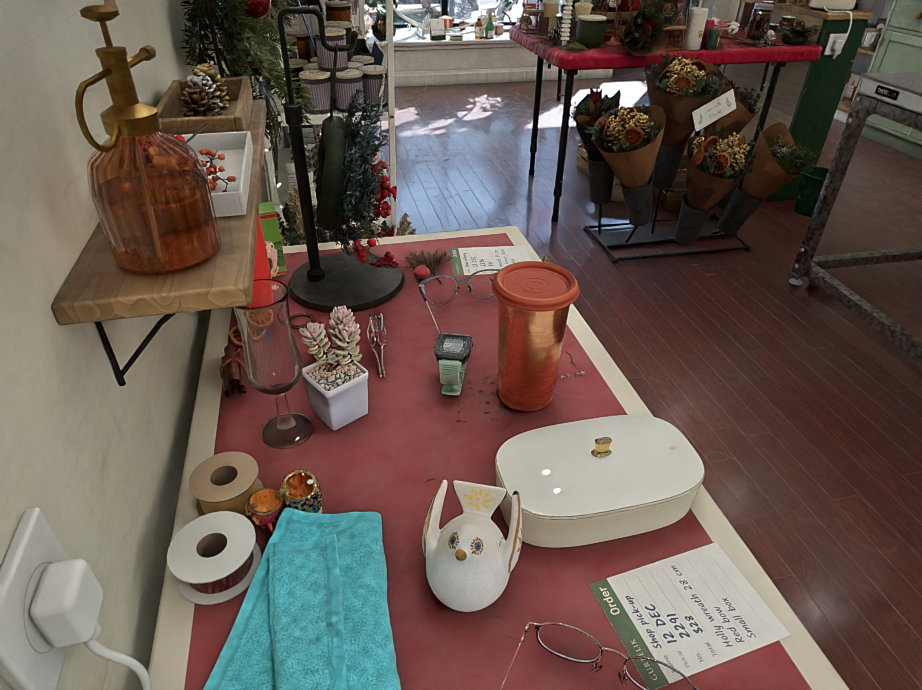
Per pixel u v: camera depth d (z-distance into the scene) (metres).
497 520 0.594
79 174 0.520
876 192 3.284
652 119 2.218
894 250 2.474
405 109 4.469
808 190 2.946
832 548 1.448
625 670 0.464
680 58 2.346
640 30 2.435
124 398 0.559
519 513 0.520
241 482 0.586
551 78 5.274
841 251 2.710
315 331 0.641
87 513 0.453
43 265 0.433
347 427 0.696
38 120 0.455
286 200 2.017
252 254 0.512
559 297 0.622
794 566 1.407
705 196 2.336
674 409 1.841
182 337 0.794
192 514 0.594
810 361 2.046
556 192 2.829
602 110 2.482
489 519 0.534
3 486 0.350
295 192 1.613
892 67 3.802
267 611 0.509
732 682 0.473
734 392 1.910
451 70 5.052
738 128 2.555
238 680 0.464
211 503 0.574
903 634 1.278
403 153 3.684
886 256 2.446
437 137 3.945
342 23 1.725
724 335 2.164
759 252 2.690
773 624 0.511
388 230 1.595
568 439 0.605
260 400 0.731
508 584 0.538
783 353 2.081
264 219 0.916
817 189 2.917
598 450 0.582
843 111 4.348
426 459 0.658
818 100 2.887
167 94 0.770
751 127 3.209
